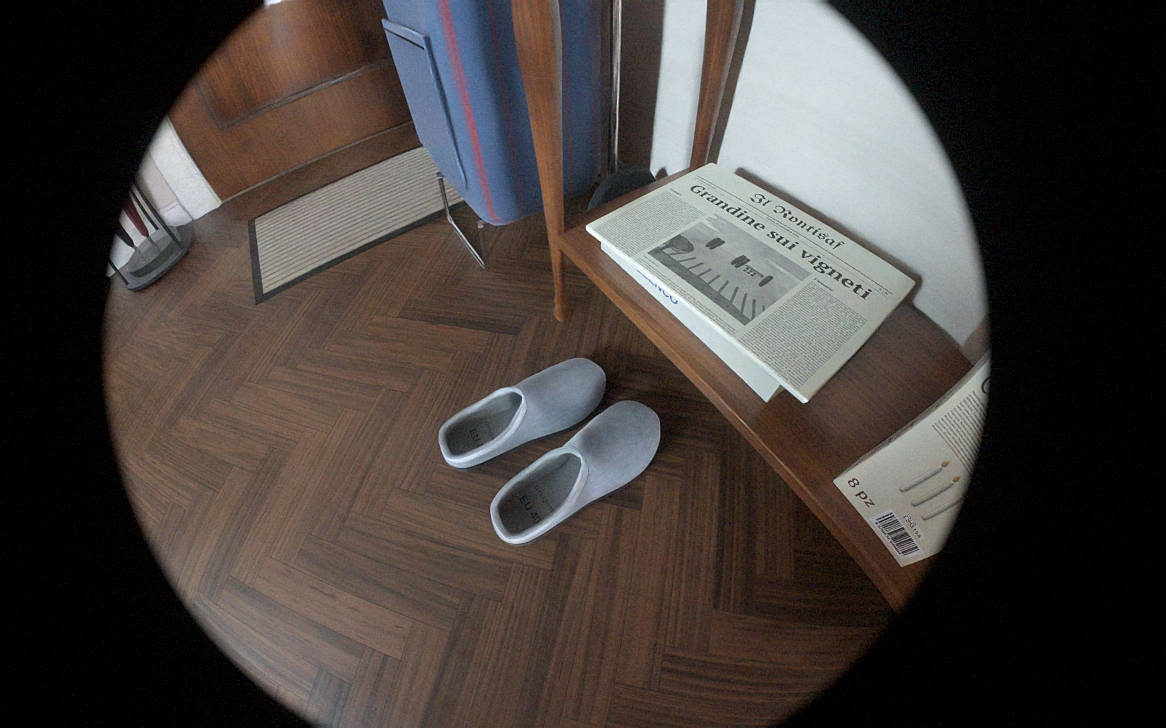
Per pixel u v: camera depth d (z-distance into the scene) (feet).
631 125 2.489
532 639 1.395
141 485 1.876
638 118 2.398
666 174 2.437
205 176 3.450
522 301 2.431
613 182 2.210
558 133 1.412
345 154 3.966
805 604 1.351
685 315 1.401
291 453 1.948
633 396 1.970
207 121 3.128
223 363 2.370
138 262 3.173
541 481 1.709
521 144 1.872
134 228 3.263
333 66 3.464
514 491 1.678
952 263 1.207
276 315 2.581
